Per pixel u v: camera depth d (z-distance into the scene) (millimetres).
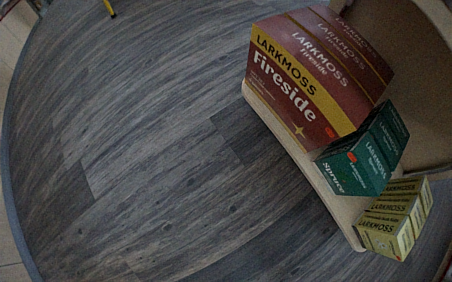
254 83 377
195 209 452
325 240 422
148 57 587
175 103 533
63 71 599
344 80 210
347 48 230
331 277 381
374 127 223
